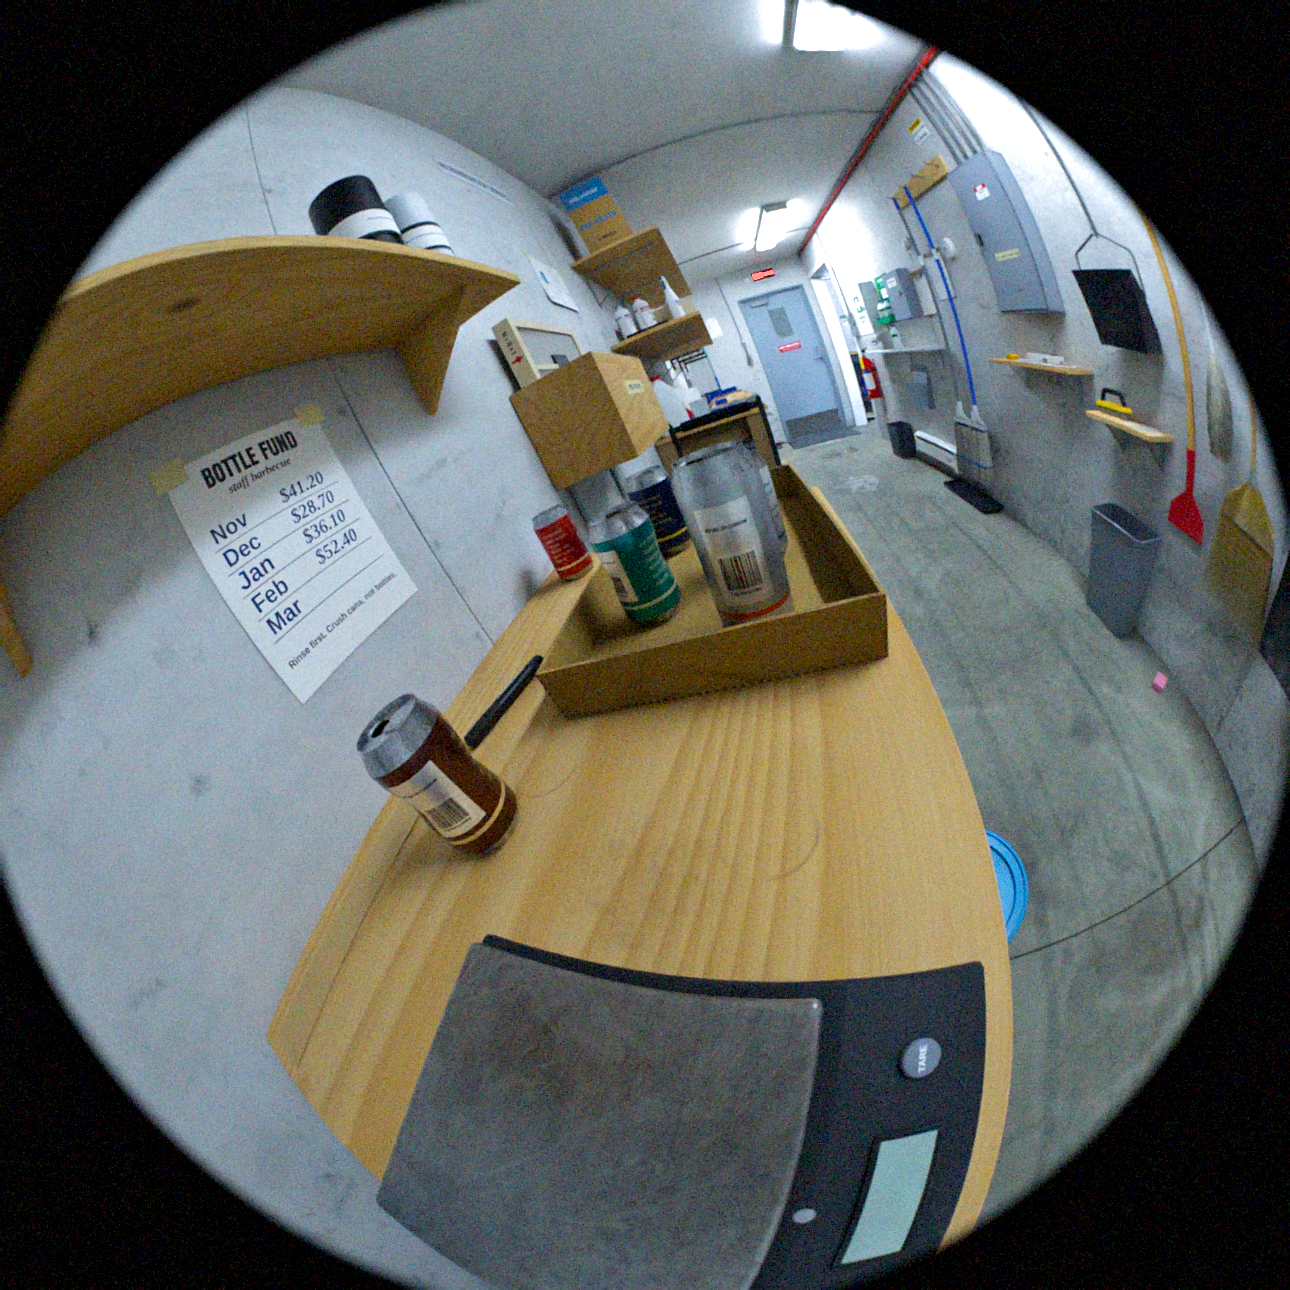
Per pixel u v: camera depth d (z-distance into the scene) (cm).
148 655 16.4
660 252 133.7
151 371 9.9
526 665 44.2
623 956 16.9
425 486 50.1
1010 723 84.5
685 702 31.1
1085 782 56.7
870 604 23.1
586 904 20.3
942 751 17.9
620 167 101.0
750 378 429.7
